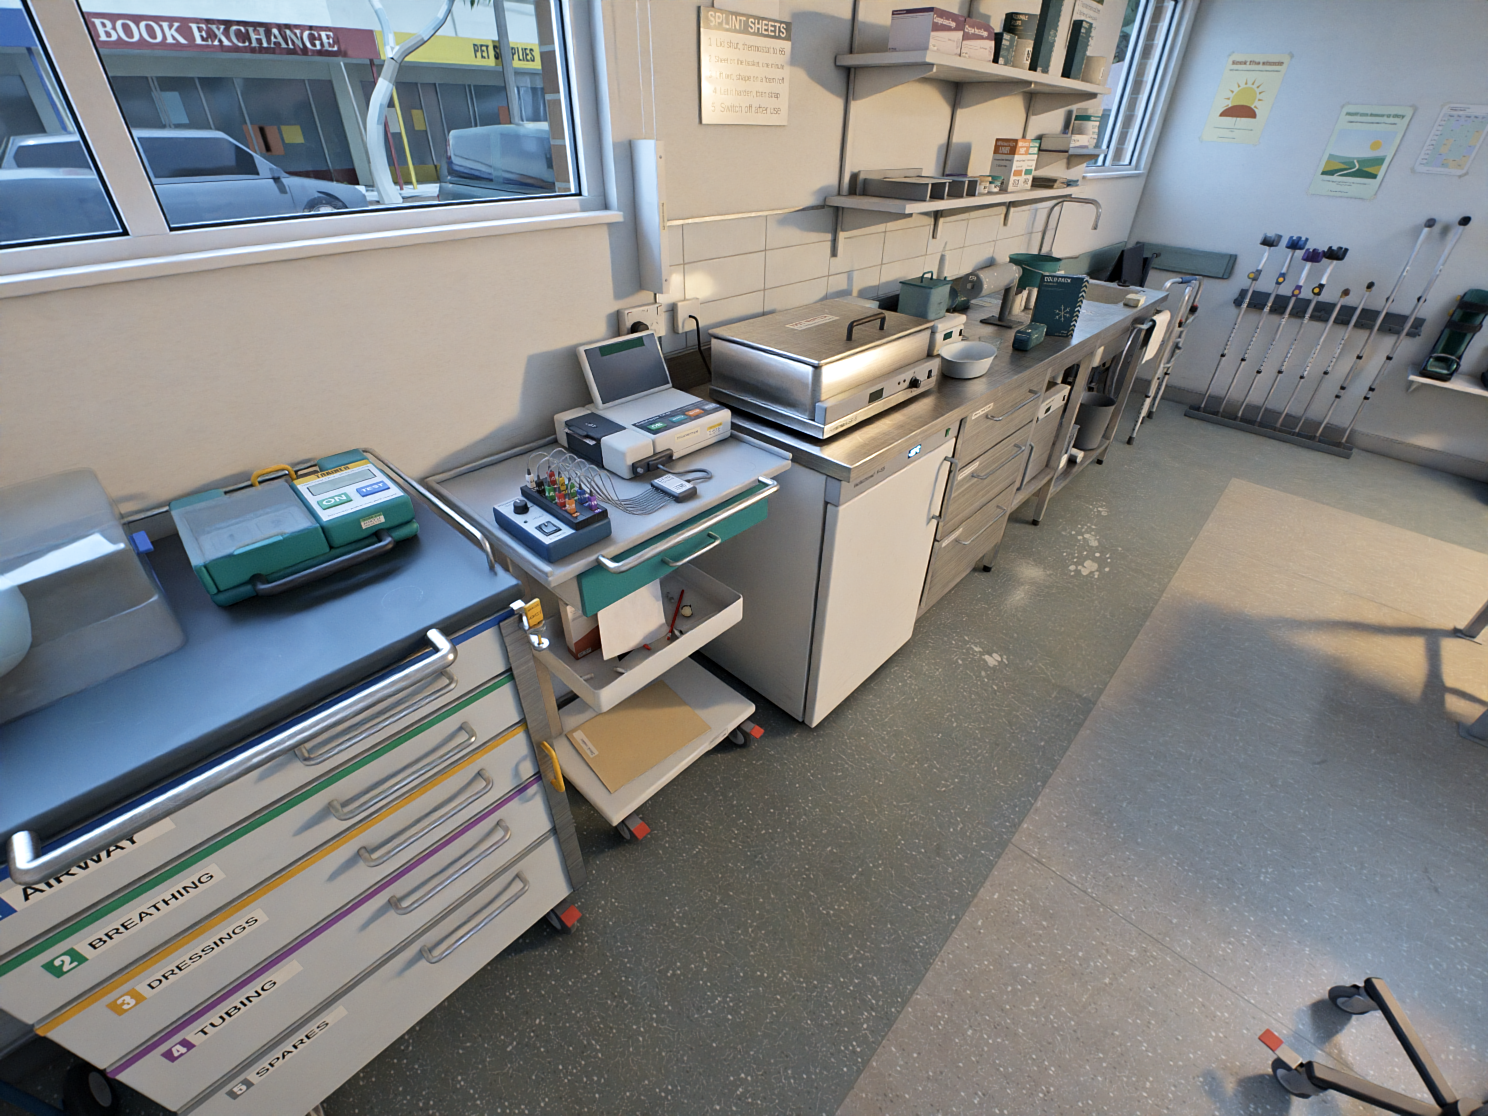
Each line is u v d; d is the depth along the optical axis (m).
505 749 0.976
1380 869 1.520
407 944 0.987
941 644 2.192
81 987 0.643
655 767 1.577
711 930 1.399
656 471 1.286
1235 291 3.772
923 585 2.063
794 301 1.886
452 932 1.057
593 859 1.531
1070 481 3.227
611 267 1.388
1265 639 2.234
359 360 1.095
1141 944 1.379
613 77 1.217
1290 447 3.648
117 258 0.849
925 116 1.985
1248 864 1.534
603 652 1.372
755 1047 1.217
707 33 1.314
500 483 1.235
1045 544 2.731
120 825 0.560
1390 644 2.218
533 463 1.308
